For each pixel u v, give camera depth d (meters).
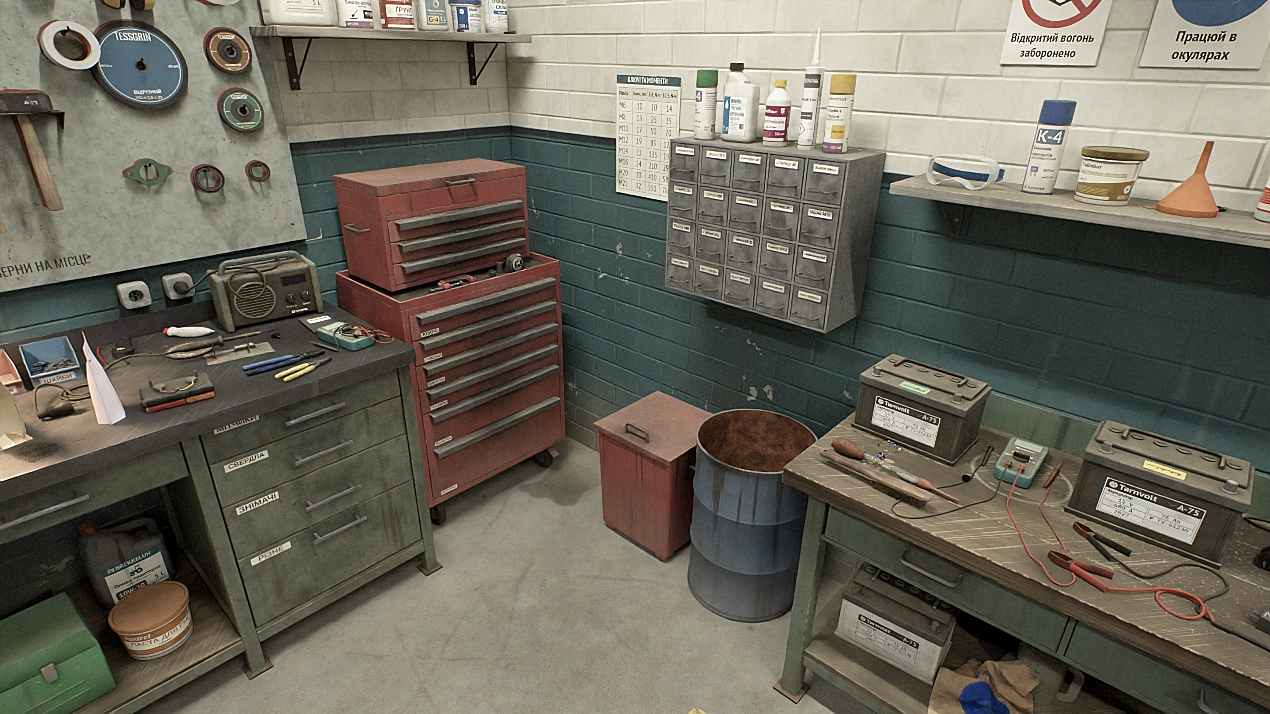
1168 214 1.345
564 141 2.709
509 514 2.748
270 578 1.979
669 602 2.320
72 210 1.882
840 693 1.999
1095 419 1.698
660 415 2.551
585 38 2.474
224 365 1.930
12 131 1.747
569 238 2.864
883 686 1.802
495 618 2.244
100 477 1.581
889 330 2.001
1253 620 1.229
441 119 2.666
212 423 1.684
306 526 2.017
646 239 2.563
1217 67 1.355
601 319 2.879
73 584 2.181
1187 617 1.231
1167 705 1.282
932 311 1.896
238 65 2.054
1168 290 1.519
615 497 2.559
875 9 1.764
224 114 2.067
